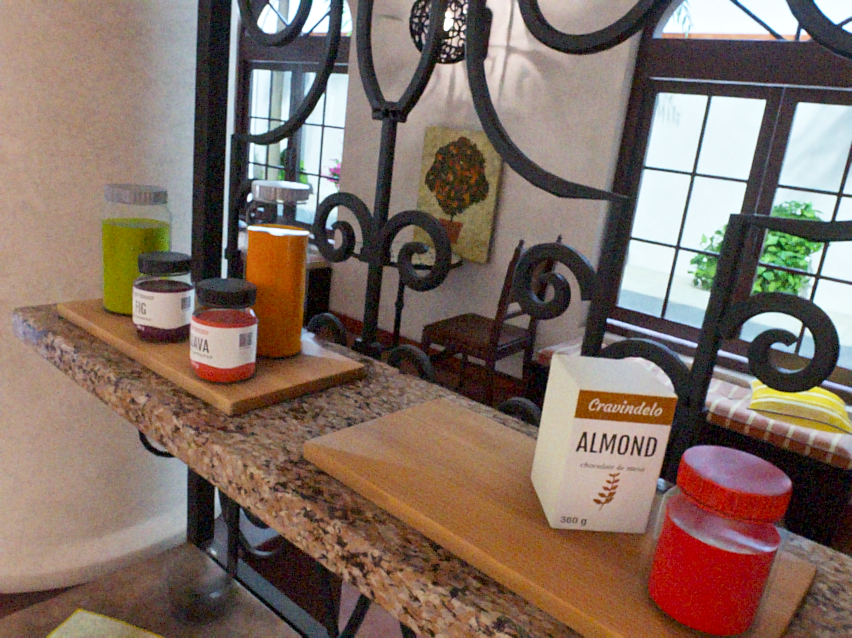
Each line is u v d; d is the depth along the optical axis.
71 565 1.265
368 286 0.888
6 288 1.111
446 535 0.482
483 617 0.421
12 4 0.997
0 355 1.139
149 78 1.146
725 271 0.592
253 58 5.121
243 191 1.040
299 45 4.764
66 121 1.076
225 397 0.658
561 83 3.403
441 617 0.437
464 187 3.844
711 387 2.921
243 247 4.702
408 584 0.454
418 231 4.115
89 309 0.874
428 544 0.489
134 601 1.092
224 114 1.079
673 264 3.300
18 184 1.072
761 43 2.859
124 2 1.080
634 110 3.278
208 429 0.623
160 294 0.761
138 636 1.017
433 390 0.784
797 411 2.532
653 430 0.480
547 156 3.513
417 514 0.500
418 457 0.585
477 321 3.586
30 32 1.017
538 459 0.550
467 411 0.695
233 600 1.124
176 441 0.638
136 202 0.828
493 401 3.741
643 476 0.490
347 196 0.892
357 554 0.484
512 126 3.625
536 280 3.350
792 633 0.436
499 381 3.904
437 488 0.537
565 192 0.683
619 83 3.206
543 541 0.482
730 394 2.881
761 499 0.375
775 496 0.376
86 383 0.759
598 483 0.490
